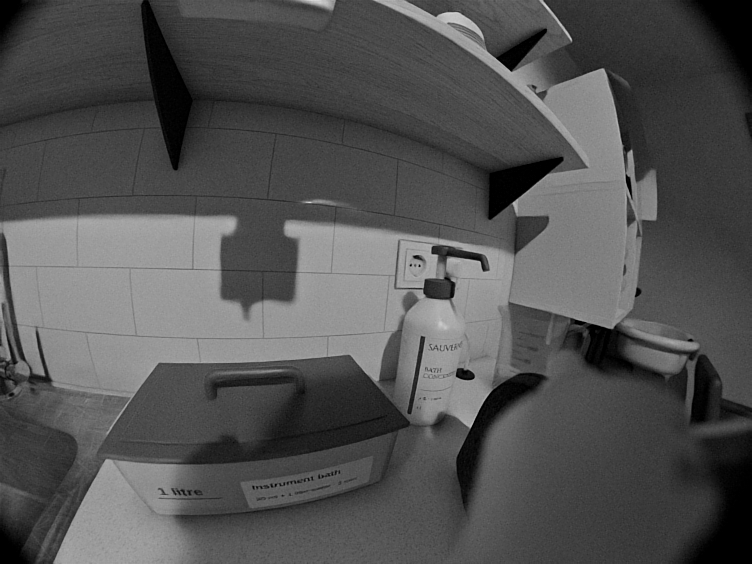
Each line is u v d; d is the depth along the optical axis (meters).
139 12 0.065
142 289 0.233
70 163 0.152
